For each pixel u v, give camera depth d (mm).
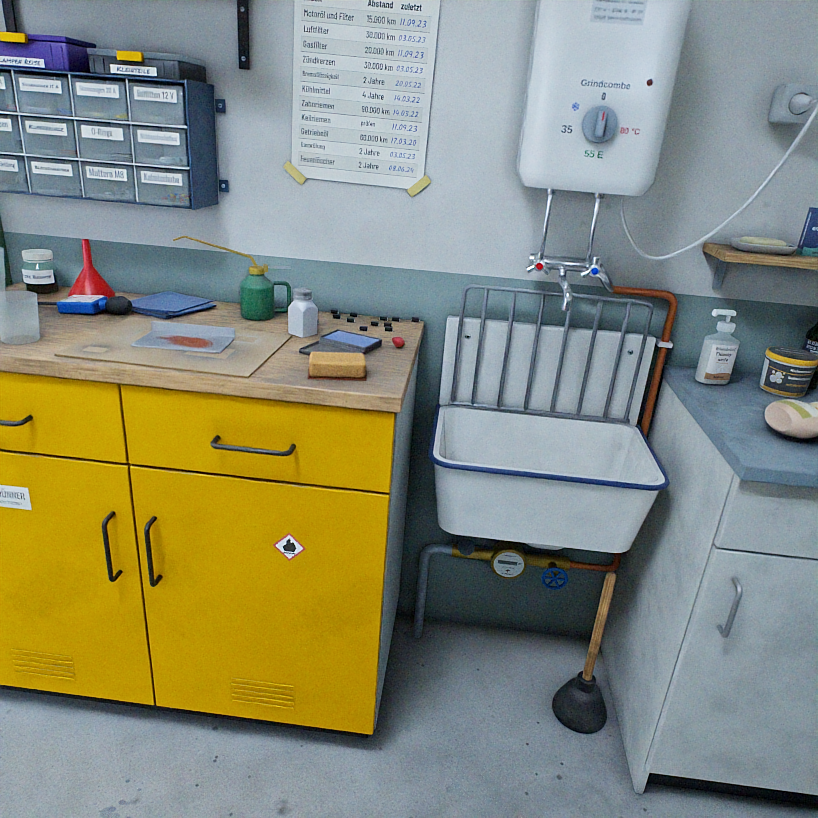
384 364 1256
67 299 1411
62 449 1226
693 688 1296
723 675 1277
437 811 1380
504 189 1437
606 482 1306
